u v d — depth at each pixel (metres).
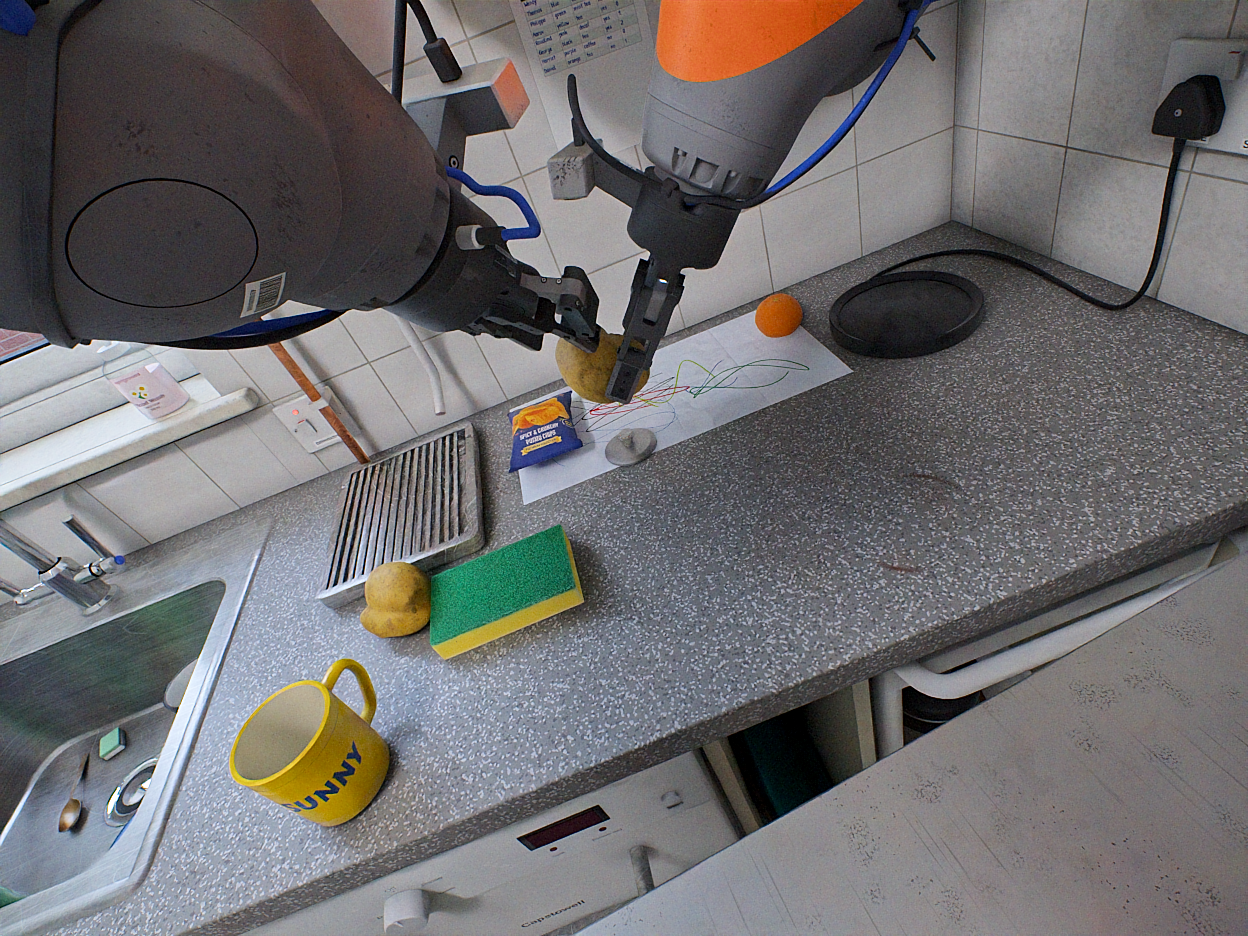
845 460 0.630
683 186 0.404
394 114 0.244
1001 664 0.560
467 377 0.900
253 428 0.867
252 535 0.865
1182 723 0.394
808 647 0.489
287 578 0.768
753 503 0.624
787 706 0.487
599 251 0.839
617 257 0.850
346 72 0.216
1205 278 0.610
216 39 0.147
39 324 0.157
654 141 0.389
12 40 0.121
